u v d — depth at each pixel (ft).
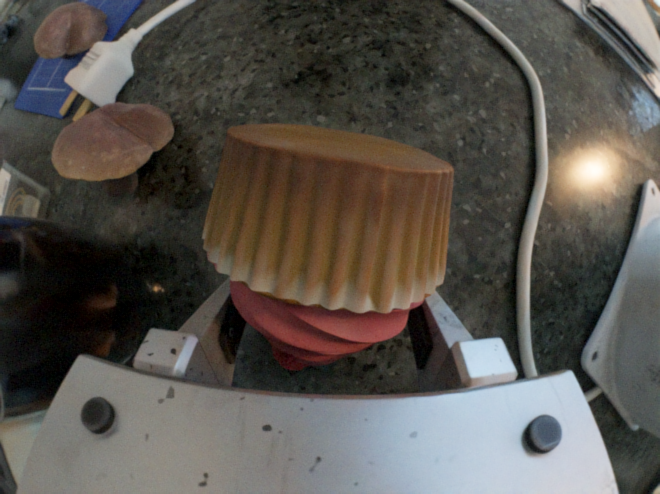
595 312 0.337
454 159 0.357
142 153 0.285
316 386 0.357
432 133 0.359
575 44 0.349
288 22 0.375
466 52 0.360
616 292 0.313
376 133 0.363
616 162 0.341
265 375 0.361
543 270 0.346
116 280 0.318
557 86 0.351
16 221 0.190
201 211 0.371
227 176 0.178
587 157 0.345
